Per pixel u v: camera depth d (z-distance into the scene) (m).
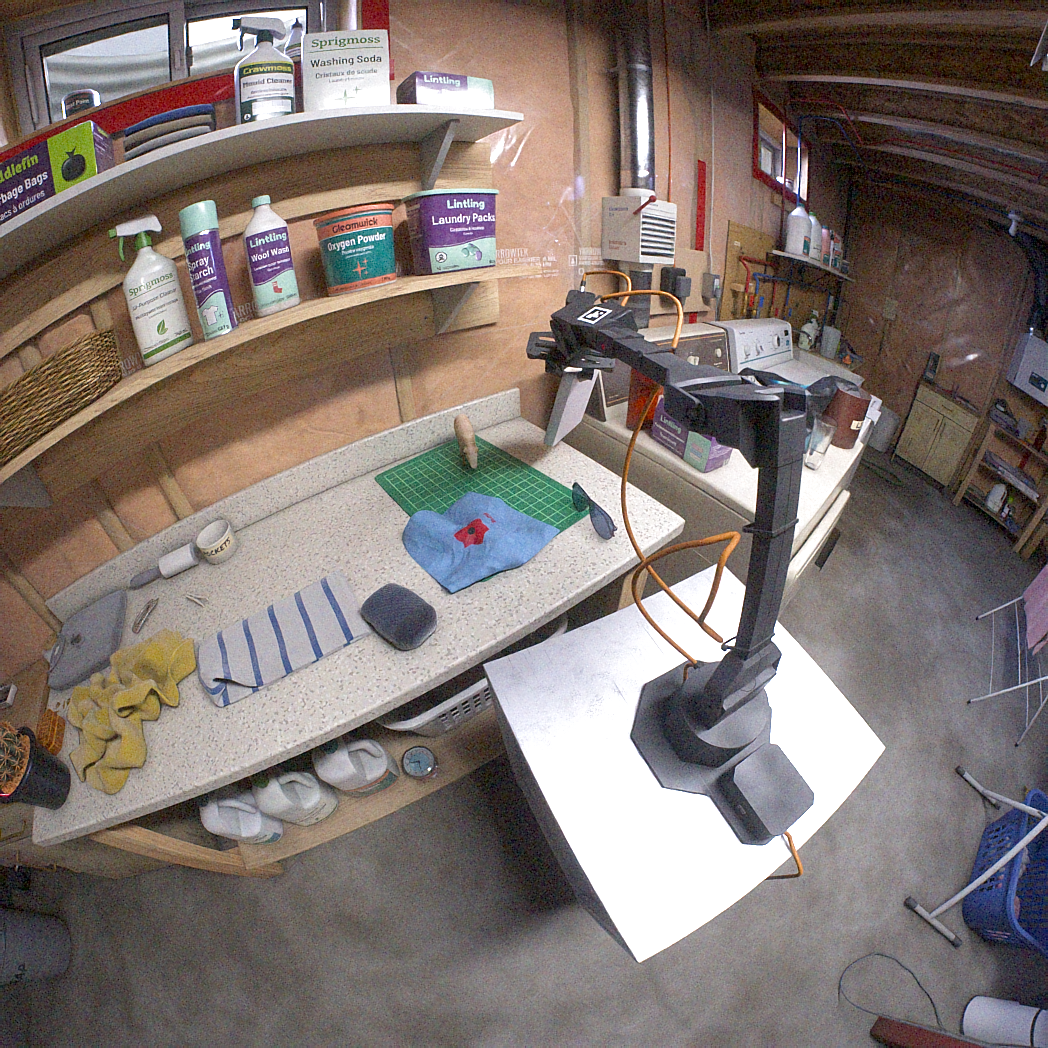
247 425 0.705
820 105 0.854
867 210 1.852
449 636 0.571
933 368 2.024
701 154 0.935
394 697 0.492
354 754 0.778
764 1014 0.310
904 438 2.330
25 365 0.271
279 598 0.622
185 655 0.472
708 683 0.357
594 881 0.309
